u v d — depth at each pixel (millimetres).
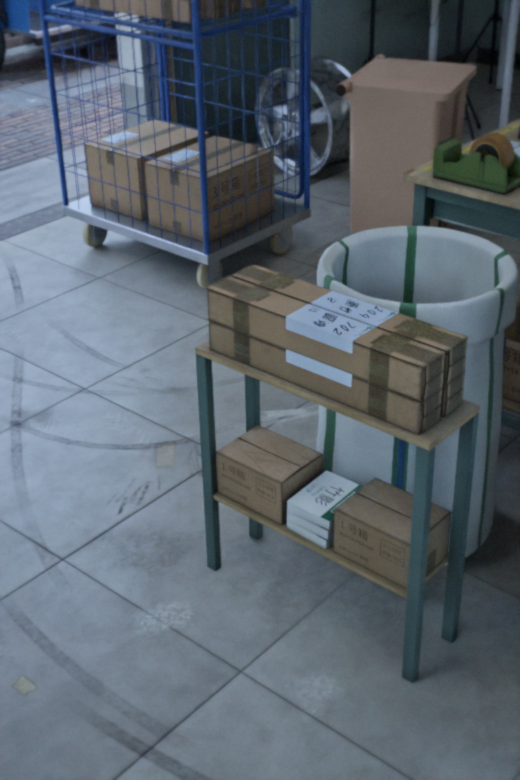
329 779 2127
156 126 4389
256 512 2487
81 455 3122
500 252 2478
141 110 4914
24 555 2737
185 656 2421
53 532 2815
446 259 2616
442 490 2491
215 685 2345
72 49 7401
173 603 2572
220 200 3947
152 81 4863
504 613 2523
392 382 2038
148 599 2586
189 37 3533
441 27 6530
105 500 2932
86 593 2609
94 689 2342
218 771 2148
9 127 5884
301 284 2286
